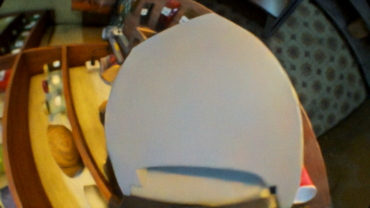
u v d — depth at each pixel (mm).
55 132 155
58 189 149
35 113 193
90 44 415
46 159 168
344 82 302
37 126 185
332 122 441
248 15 594
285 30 554
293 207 199
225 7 776
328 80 421
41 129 196
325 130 501
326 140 446
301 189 139
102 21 811
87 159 196
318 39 384
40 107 220
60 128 176
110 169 325
